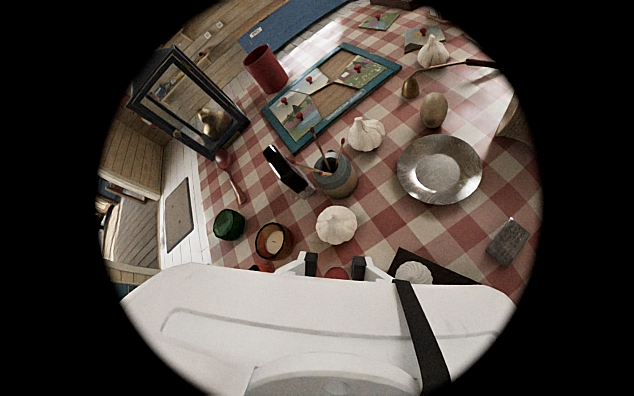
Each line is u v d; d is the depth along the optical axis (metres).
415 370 0.059
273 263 0.325
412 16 0.414
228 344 0.066
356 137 0.302
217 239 0.403
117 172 1.788
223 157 0.491
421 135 0.296
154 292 0.081
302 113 0.418
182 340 0.062
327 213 0.271
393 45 0.398
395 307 0.087
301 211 0.339
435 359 0.052
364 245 0.274
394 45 0.397
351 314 0.083
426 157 0.279
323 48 0.506
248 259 0.350
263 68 0.450
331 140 0.369
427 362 0.051
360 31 0.469
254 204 0.393
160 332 0.063
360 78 0.385
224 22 1.965
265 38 2.018
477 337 0.069
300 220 0.333
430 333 0.064
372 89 0.364
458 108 0.285
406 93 0.323
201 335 0.068
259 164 0.432
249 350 0.065
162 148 2.713
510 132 0.203
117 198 3.117
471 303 0.088
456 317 0.080
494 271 0.198
